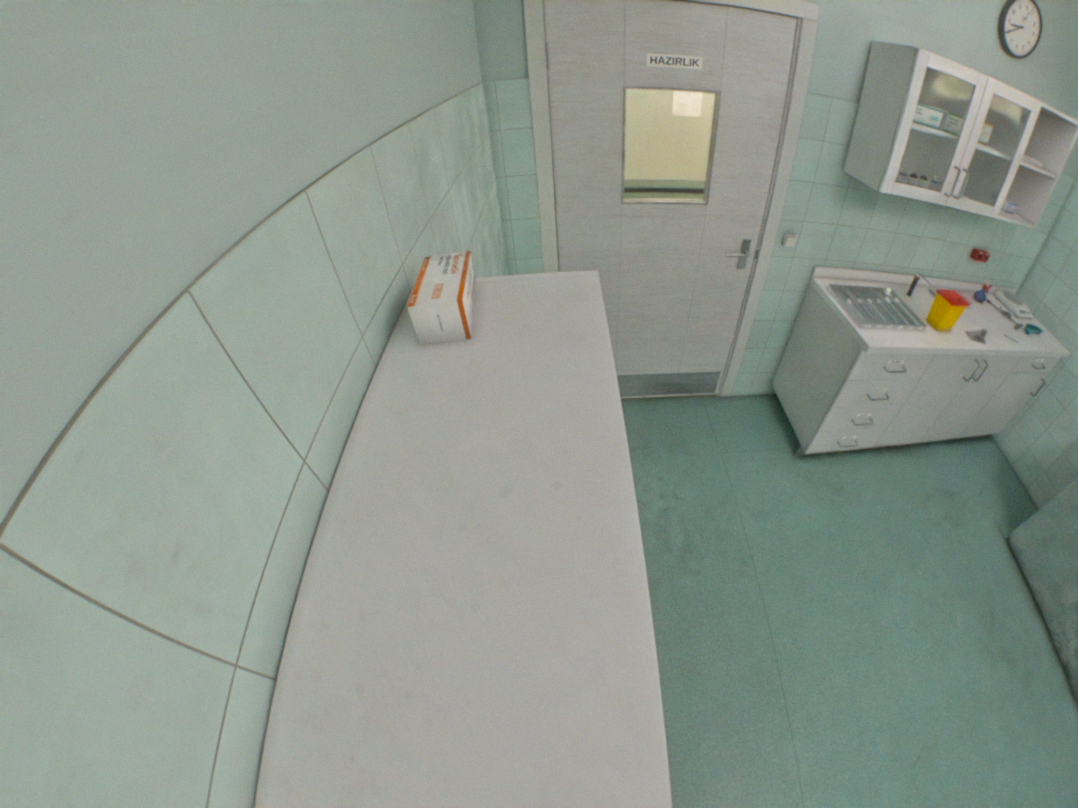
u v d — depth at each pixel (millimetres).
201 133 216
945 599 1561
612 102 1390
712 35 1173
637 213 1747
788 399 2314
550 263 1914
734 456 2287
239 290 278
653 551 1934
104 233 154
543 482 406
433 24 719
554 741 250
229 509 261
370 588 334
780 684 1452
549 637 305
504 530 372
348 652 294
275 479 323
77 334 144
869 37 1074
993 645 1339
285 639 301
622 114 1425
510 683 281
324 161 398
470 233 1144
